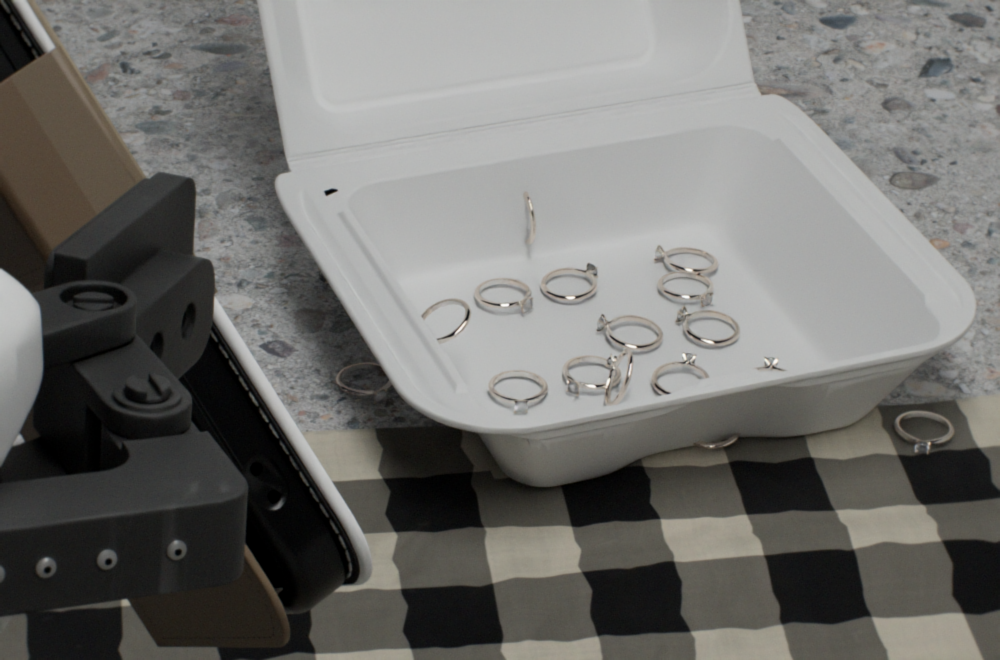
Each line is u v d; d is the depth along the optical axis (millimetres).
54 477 380
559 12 1169
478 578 962
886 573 967
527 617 946
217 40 1263
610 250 1128
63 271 421
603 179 1123
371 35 1144
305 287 1105
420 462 1014
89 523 371
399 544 976
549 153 1111
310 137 1098
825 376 997
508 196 1111
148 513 374
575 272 1109
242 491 381
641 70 1171
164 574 379
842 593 961
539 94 1144
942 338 1012
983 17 1308
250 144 1191
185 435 394
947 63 1271
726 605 954
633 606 951
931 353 1008
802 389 1003
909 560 971
